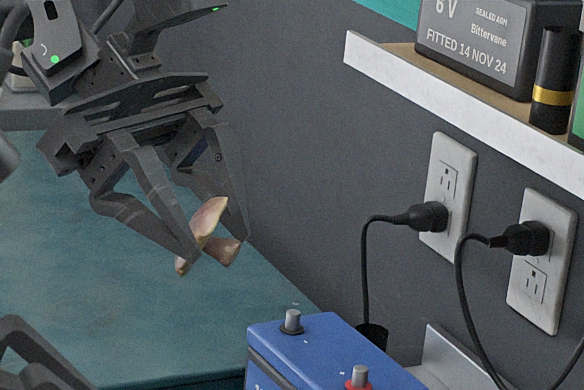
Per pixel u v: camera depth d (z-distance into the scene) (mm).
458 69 1077
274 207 1645
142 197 1676
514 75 1013
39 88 885
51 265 1455
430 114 1312
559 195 1138
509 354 1219
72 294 1392
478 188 1246
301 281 1592
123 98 851
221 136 885
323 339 1123
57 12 867
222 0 832
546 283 1152
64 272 1441
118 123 837
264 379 1118
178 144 903
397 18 1355
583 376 1125
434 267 1324
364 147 1434
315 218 1548
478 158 1242
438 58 1100
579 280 1121
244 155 1715
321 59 1508
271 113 1635
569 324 1137
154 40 864
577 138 908
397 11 1354
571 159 876
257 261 1522
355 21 1433
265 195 1666
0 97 1957
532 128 912
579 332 1126
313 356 1092
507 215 1207
